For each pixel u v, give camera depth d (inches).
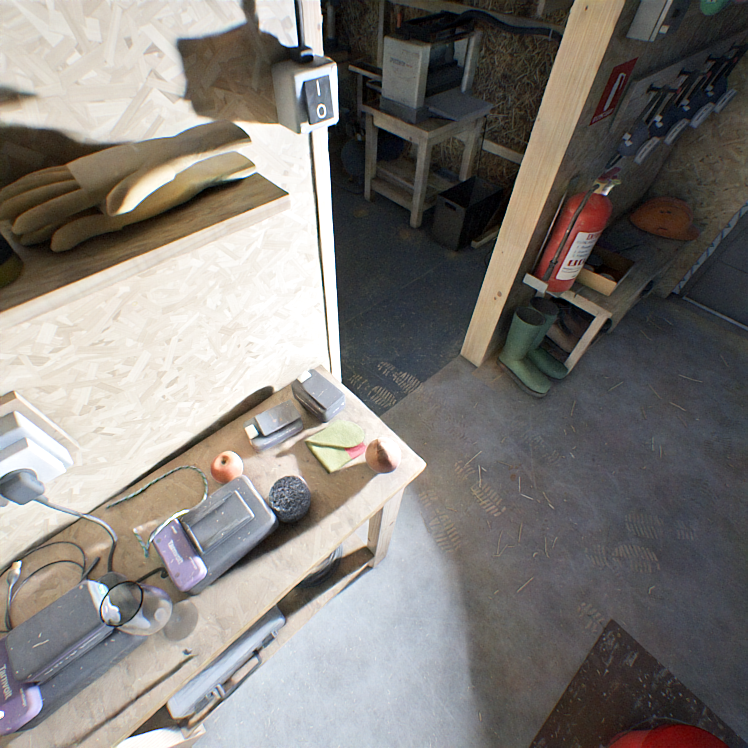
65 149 16.81
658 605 56.02
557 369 78.10
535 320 72.98
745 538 61.58
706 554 60.15
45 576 28.18
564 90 44.79
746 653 52.63
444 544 61.02
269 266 28.22
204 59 18.15
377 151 120.83
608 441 71.88
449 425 73.91
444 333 88.31
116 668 24.96
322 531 30.08
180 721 42.55
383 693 50.08
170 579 28.06
